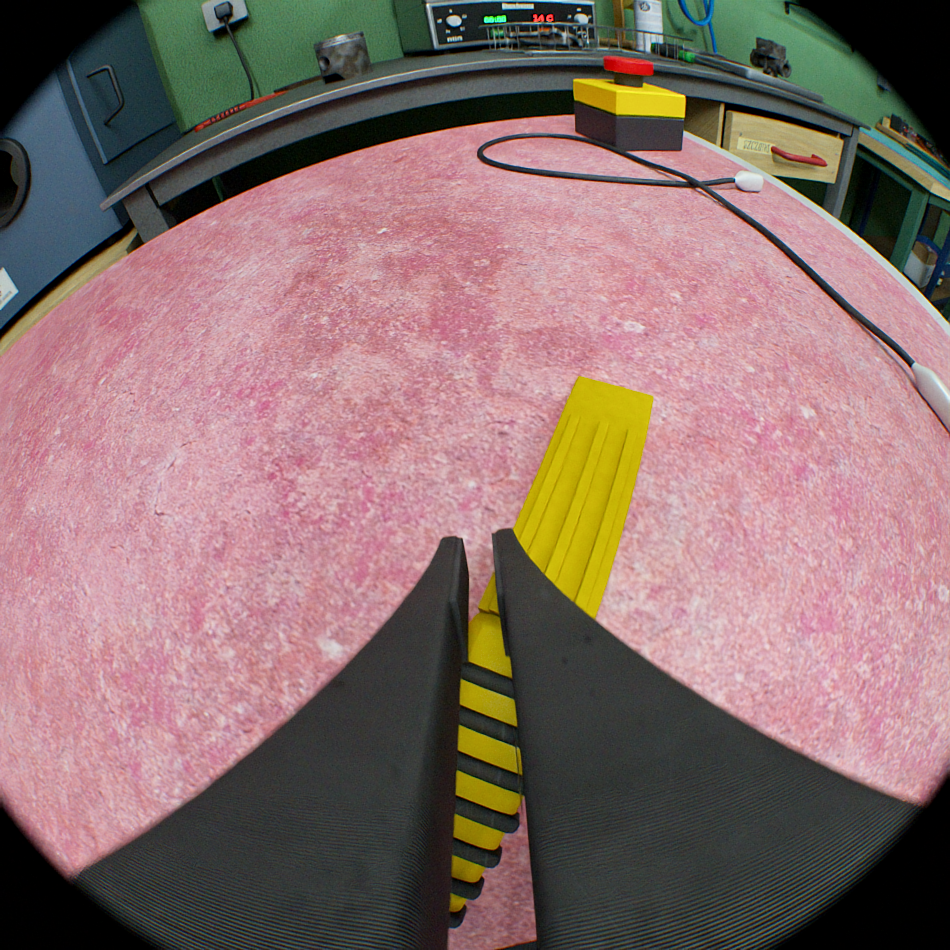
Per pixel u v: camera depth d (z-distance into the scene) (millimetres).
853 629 79
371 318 168
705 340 141
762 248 175
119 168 381
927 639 69
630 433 116
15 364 261
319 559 114
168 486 136
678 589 97
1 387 244
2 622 109
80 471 150
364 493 123
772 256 171
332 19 541
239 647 102
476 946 54
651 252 175
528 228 195
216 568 116
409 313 166
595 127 268
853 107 787
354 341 161
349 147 834
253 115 356
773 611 89
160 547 122
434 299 169
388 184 257
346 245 209
